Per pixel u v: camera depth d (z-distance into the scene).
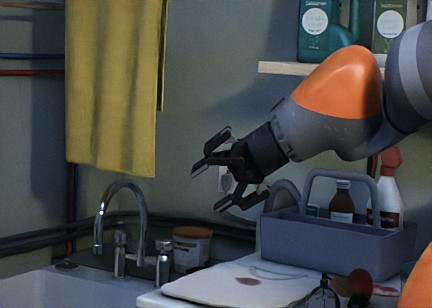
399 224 2.196
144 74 2.106
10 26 2.456
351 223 2.216
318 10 2.275
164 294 1.900
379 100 1.500
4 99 2.459
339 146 1.529
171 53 2.808
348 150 1.529
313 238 2.152
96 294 2.441
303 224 2.163
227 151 1.613
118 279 2.455
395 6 2.191
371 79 1.479
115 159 2.174
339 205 2.272
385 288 1.989
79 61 2.206
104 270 2.578
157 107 2.155
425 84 1.337
